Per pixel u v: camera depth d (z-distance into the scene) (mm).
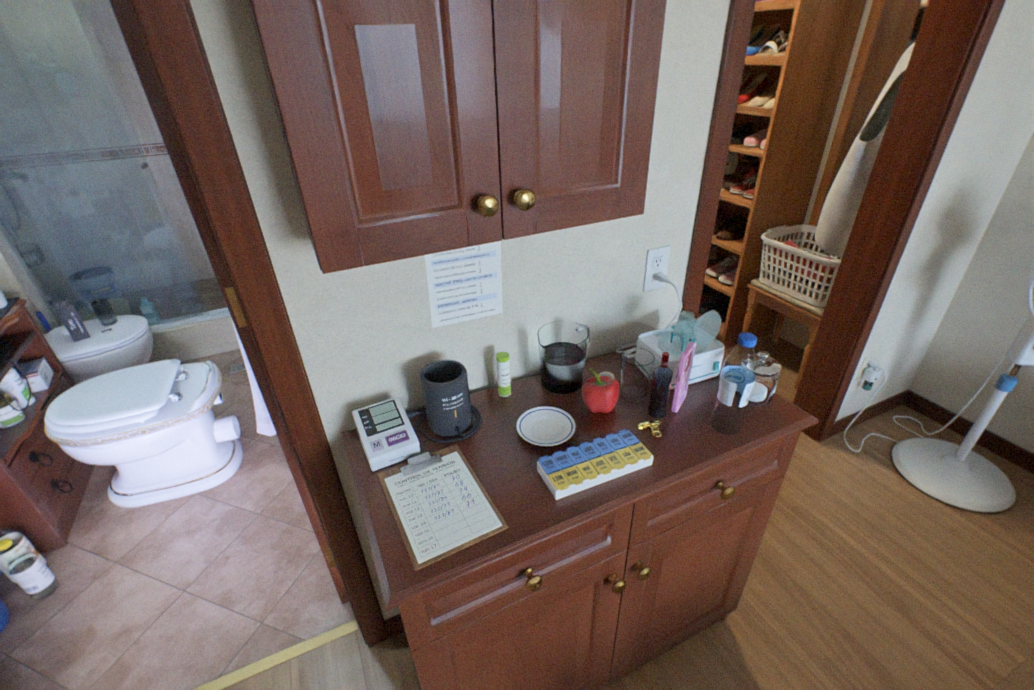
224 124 728
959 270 1977
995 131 1622
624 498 884
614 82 776
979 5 1331
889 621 1487
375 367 1043
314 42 584
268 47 568
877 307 1806
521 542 812
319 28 583
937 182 1617
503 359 1086
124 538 1823
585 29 713
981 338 2010
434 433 1043
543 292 1139
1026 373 1907
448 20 634
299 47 580
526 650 1015
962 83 1411
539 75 723
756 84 2444
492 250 1030
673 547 1093
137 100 3064
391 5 604
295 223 844
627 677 1377
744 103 2383
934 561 1650
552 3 682
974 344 2037
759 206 2384
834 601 1544
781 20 2418
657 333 1226
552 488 886
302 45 581
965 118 1518
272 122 762
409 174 703
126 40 761
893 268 1726
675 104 1054
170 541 1806
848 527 1773
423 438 1032
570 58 724
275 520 1873
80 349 2173
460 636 882
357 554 1260
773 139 2219
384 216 722
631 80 780
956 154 1588
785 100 2143
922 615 1499
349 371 1021
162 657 1459
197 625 1537
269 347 911
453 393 982
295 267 878
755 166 2644
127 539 1818
